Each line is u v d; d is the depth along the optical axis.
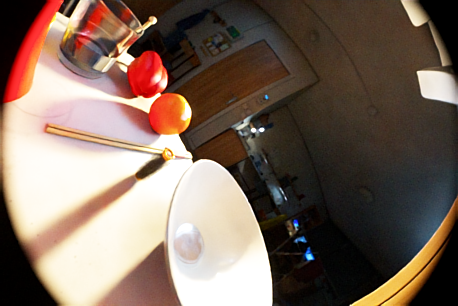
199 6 1.285
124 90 0.133
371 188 1.115
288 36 1.366
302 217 3.274
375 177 1.007
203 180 0.139
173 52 1.467
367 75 0.669
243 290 0.077
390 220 0.744
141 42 1.360
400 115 0.489
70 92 0.051
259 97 1.559
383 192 0.882
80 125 0.060
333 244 2.256
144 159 0.130
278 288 1.497
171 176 0.166
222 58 1.533
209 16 1.452
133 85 0.129
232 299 0.063
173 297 0.056
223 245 0.140
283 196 3.347
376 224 1.032
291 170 3.230
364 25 0.401
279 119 3.112
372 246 1.097
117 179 0.084
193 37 1.540
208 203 0.160
